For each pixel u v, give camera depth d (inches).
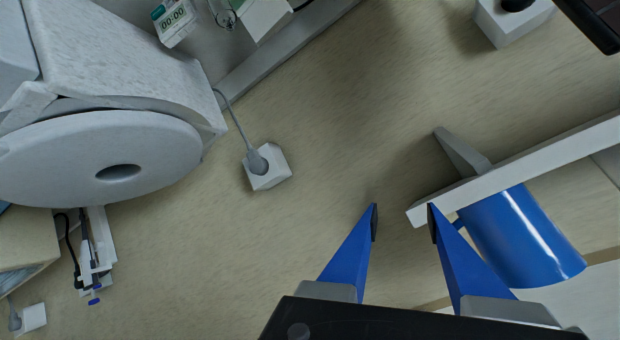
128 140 13.87
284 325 3.06
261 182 21.10
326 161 20.87
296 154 22.00
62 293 35.02
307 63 22.10
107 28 14.27
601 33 7.56
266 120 23.44
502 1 15.14
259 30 18.08
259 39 17.69
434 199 10.74
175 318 26.55
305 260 21.10
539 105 15.57
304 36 21.56
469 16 17.35
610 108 14.40
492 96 16.54
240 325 23.28
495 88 16.51
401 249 18.20
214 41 20.78
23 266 25.92
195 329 25.38
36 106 11.01
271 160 20.84
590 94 14.74
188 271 26.21
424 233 17.66
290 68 22.75
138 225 29.76
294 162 22.03
